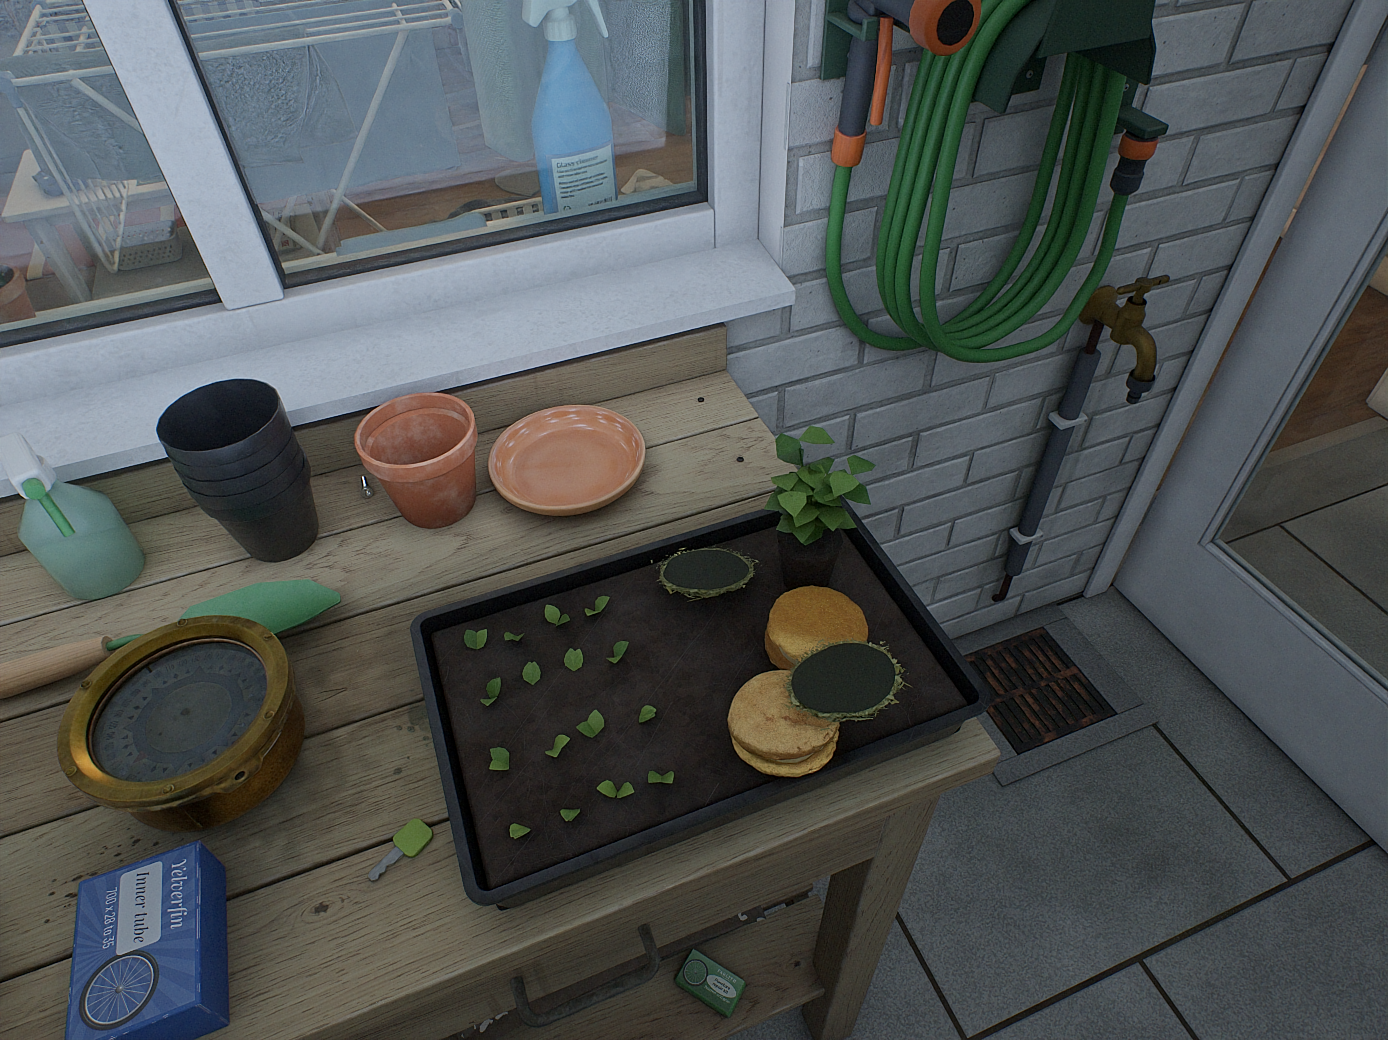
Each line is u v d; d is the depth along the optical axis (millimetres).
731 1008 1080
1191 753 1566
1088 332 1268
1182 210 1171
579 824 597
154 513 876
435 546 843
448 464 794
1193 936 1350
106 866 630
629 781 618
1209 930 1356
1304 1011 1274
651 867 619
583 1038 1078
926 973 1325
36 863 633
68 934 597
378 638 767
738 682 674
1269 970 1314
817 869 736
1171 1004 1287
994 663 1709
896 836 772
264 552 817
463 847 576
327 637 770
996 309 1103
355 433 813
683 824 583
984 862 1438
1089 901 1391
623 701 664
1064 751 1568
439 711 653
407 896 610
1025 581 1703
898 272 971
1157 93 1024
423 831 638
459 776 632
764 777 618
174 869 580
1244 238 1259
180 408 761
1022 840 1462
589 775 622
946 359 1194
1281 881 1405
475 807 607
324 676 741
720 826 639
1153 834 1464
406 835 636
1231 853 1438
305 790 668
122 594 810
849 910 907
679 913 686
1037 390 1316
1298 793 1508
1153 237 1186
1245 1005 1282
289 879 620
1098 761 1559
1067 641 1735
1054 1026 1269
